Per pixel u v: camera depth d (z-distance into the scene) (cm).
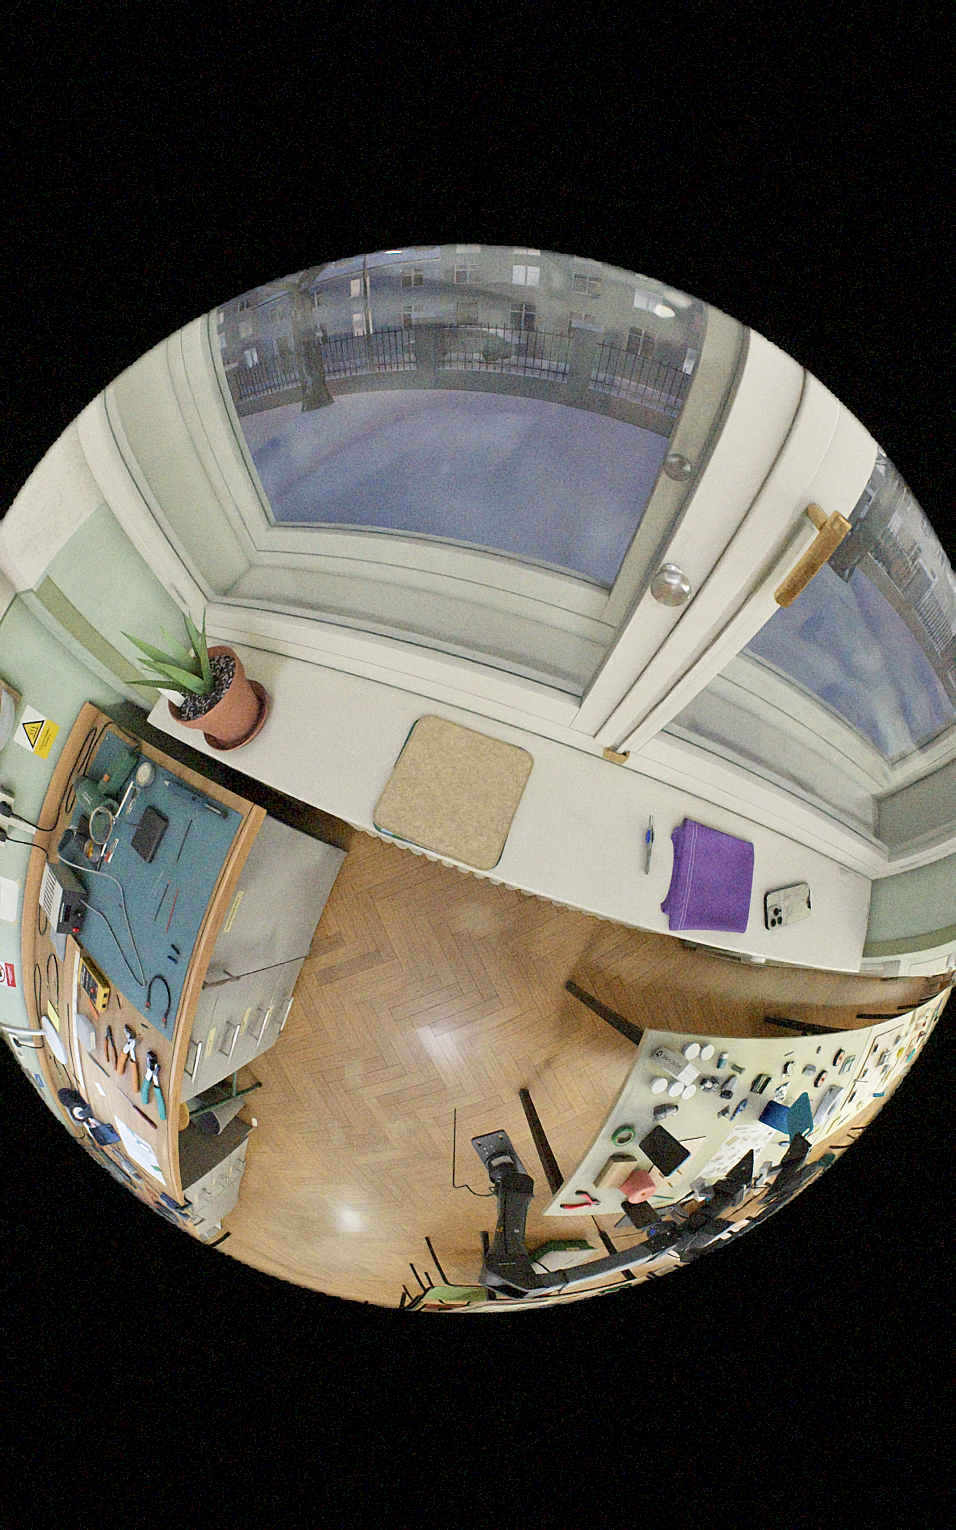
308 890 107.0
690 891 48.1
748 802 48.7
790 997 114.0
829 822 41.5
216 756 55.4
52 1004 36.2
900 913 33.0
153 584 46.7
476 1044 116.2
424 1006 121.2
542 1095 107.8
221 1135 75.7
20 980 29.8
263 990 89.7
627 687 38.7
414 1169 92.8
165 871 53.5
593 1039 116.0
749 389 6.4
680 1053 55.3
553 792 54.1
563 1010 120.7
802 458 8.2
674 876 49.6
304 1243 55.5
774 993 116.1
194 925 50.6
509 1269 12.3
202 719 43.6
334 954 126.9
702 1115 48.1
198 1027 57.4
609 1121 50.5
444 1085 109.7
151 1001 44.2
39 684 42.9
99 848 52.4
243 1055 80.8
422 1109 105.3
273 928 89.1
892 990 95.6
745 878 48.1
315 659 60.2
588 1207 39.6
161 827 55.0
